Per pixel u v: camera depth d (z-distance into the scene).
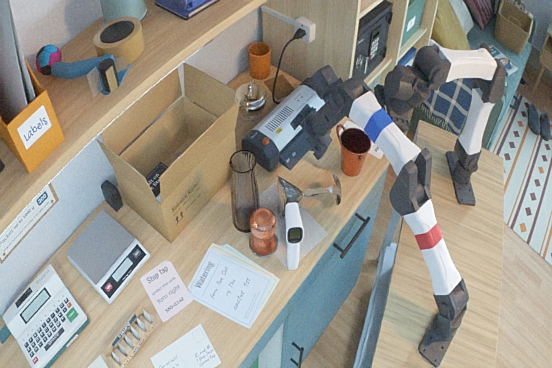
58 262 1.195
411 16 1.637
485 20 2.360
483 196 1.311
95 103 0.777
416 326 1.133
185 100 1.237
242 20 1.365
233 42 1.396
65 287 1.115
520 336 1.953
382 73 1.722
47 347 1.039
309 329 1.646
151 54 0.832
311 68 1.426
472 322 1.130
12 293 1.152
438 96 2.082
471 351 1.095
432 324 1.123
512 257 2.146
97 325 1.108
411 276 1.196
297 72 1.487
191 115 1.270
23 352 1.041
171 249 1.194
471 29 2.376
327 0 1.179
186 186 1.125
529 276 2.093
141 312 1.098
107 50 0.775
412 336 1.122
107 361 1.067
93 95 0.788
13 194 0.694
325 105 1.063
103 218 1.201
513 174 2.392
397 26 1.505
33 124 0.661
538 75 2.610
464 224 1.265
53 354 1.045
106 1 0.795
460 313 1.057
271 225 1.095
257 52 1.459
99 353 1.076
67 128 0.753
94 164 1.192
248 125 1.381
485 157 1.386
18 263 1.121
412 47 1.905
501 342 1.948
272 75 1.487
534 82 2.842
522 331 1.964
